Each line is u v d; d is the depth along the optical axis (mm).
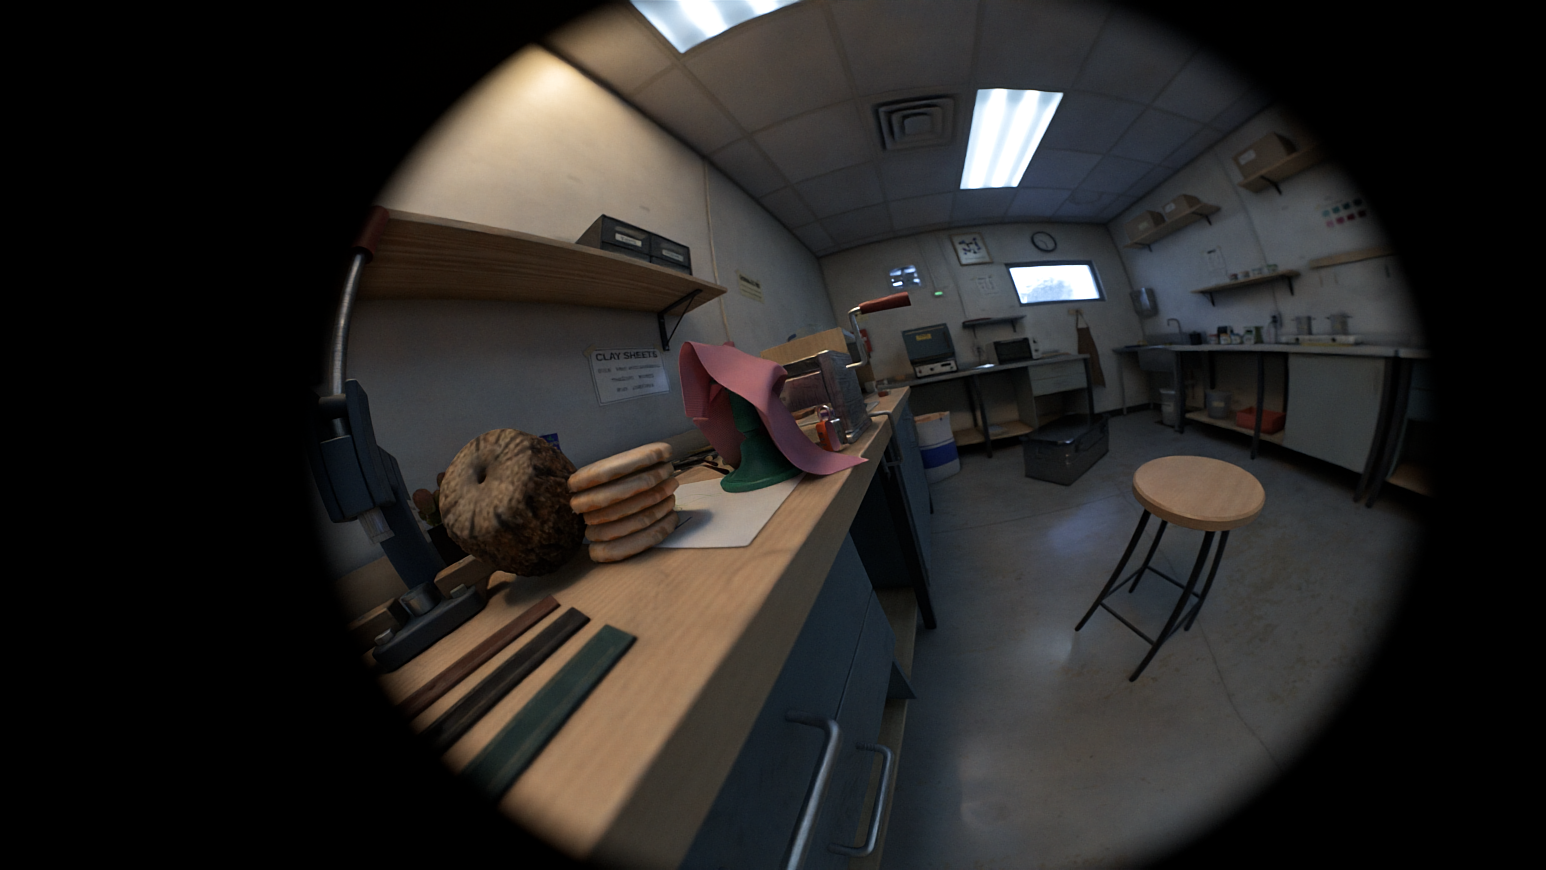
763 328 1325
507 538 69
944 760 289
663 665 52
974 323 2447
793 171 1073
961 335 2658
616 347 513
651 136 355
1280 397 645
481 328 160
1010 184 1377
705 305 887
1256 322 687
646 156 394
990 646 665
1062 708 341
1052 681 444
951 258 2400
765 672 73
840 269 2616
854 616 235
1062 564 932
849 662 190
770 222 1523
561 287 285
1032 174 1180
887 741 302
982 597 914
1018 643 638
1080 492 1421
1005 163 1090
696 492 268
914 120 702
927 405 2939
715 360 212
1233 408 1167
